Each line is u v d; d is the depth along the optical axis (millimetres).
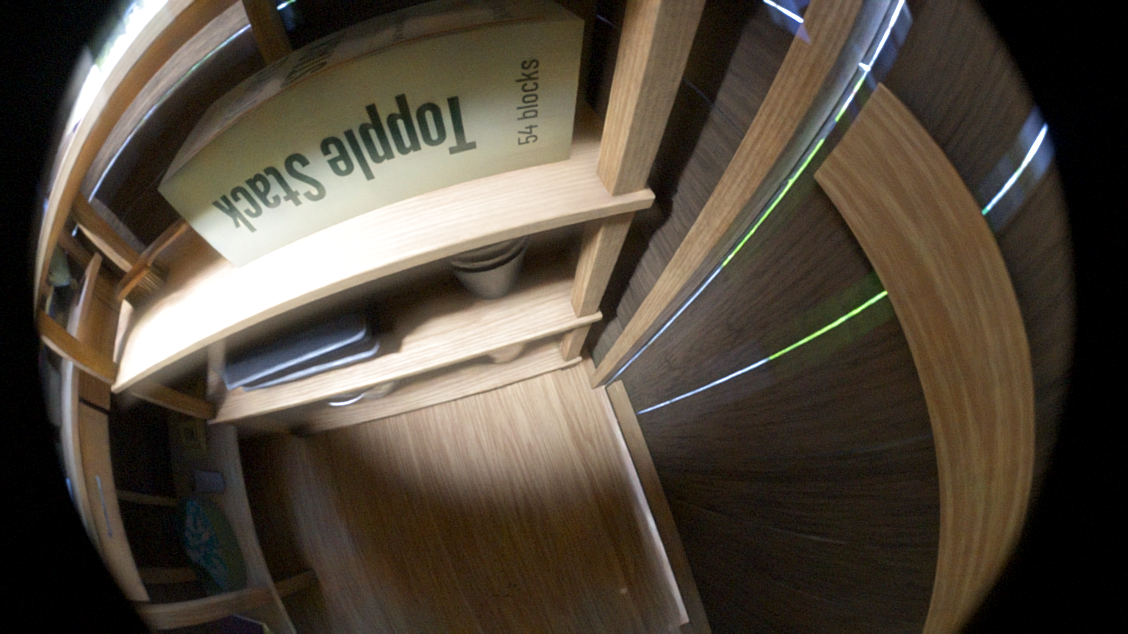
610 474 895
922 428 111
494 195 308
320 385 527
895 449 135
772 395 288
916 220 96
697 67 245
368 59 162
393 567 715
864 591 121
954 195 65
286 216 245
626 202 315
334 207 269
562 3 298
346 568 682
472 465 887
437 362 566
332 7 229
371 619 604
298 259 270
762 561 314
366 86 181
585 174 326
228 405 475
